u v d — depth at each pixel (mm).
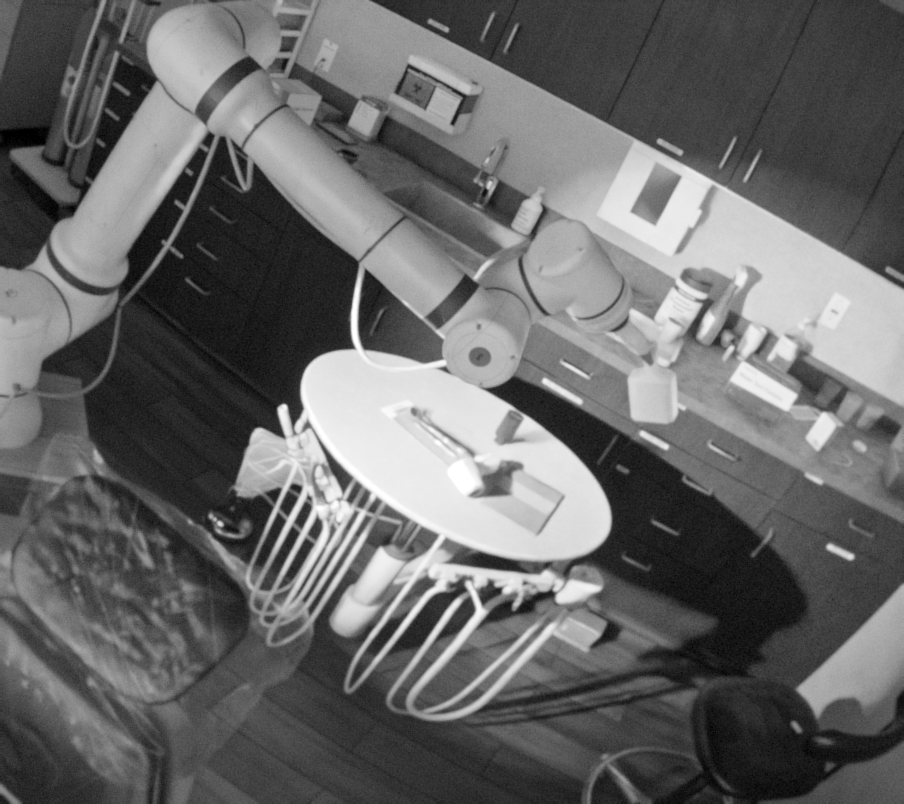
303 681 1702
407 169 2984
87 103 3402
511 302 1126
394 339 2534
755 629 2048
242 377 2909
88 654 530
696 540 2140
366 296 2567
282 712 1572
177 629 549
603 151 2807
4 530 1487
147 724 538
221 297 2820
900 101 2076
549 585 1508
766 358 2568
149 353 2798
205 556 601
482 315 1063
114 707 536
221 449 2491
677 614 2163
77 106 3447
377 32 3148
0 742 527
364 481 1417
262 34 1264
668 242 2617
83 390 1347
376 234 1085
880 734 957
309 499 2439
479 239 2861
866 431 2303
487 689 1877
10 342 1193
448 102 2915
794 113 2219
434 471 1521
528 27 2553
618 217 2686
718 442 2113
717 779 1098
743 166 2293
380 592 1709
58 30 3649
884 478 1994
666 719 1890
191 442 2457
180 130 1274
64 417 1402
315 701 1647
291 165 1094
